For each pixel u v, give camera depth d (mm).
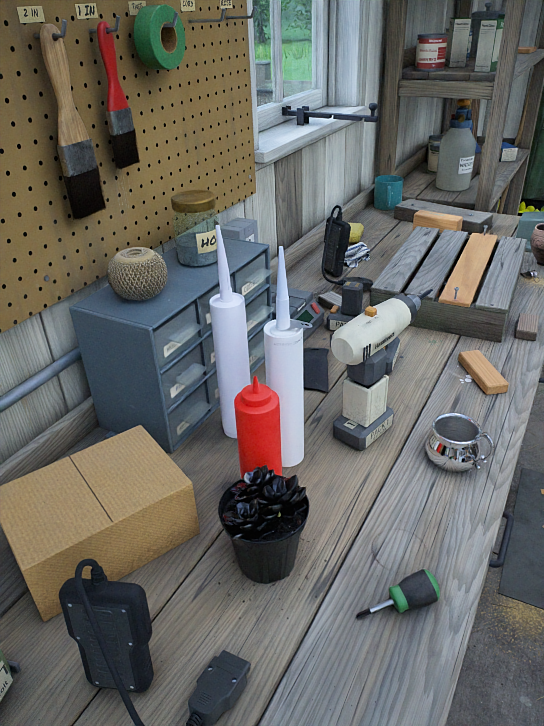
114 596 502
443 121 2513
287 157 1332
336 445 851
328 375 1007
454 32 1717
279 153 1244
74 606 510
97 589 504
